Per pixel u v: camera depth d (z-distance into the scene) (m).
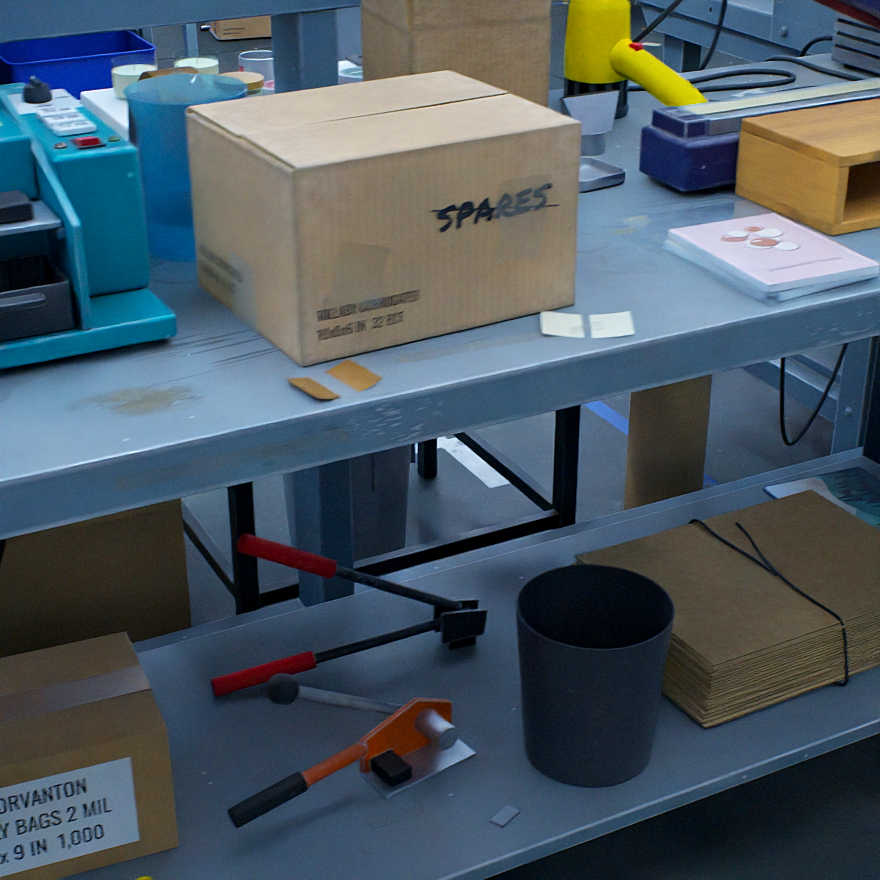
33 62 4.075
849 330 1.376
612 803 1.762
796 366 2.908
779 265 1.377
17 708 1.656
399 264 1.228
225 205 1.280
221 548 2.742
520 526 2.486
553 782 1.795
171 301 1.350
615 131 1.836
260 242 1.234
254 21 6.400
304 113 1.287
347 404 1.162
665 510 2.370
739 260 1.389
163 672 1.992
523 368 1.223
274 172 1.178
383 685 1.966
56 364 1.229
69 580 2.217
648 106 1.939
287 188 1.163
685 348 1.294
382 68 1.688
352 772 1.812
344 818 1.740
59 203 1.201
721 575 2.024
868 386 2.700
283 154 1.178
